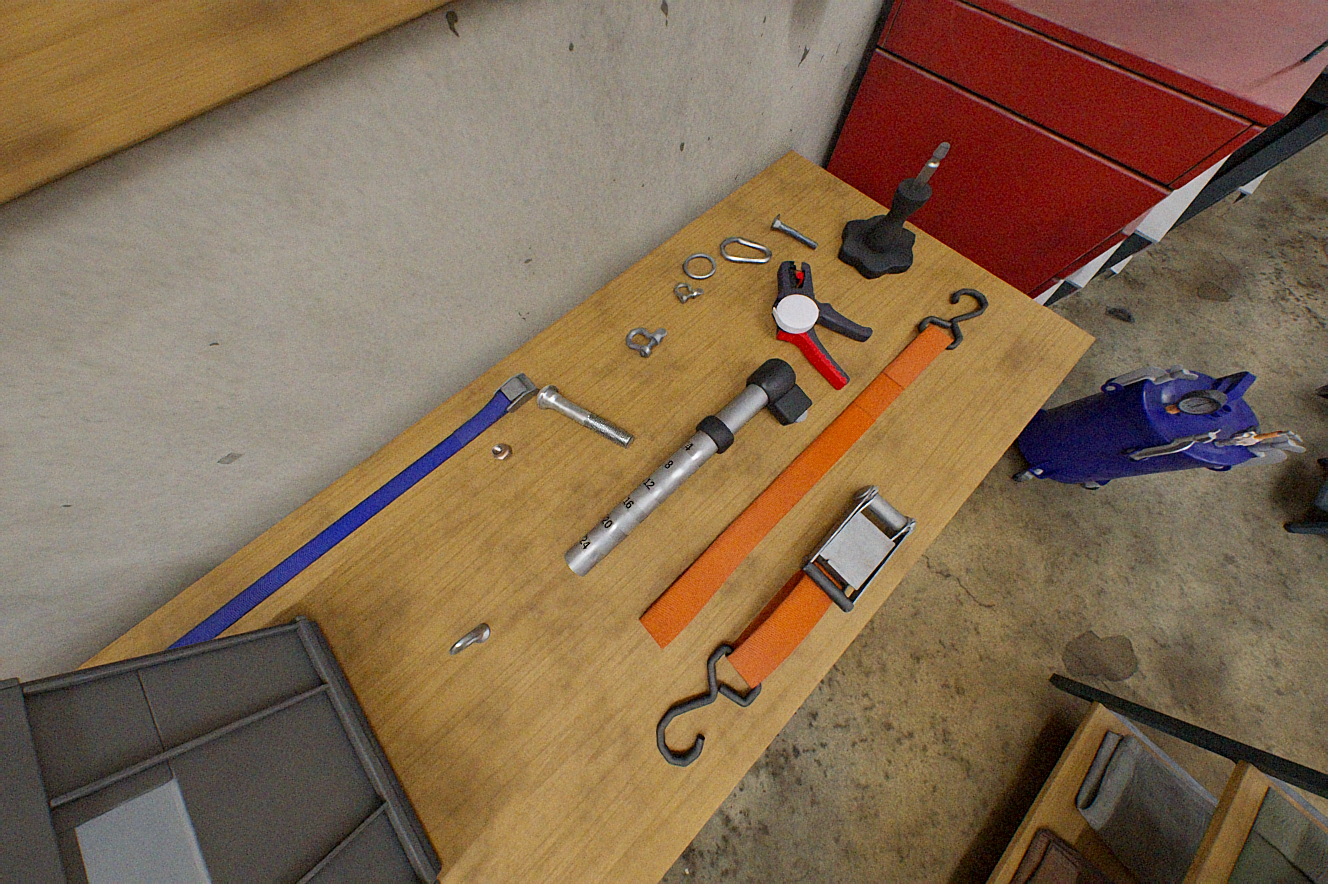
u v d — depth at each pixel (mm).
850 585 282
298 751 237
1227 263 1456
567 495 343
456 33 192
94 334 179
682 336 401
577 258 367
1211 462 803
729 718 281
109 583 272
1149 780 794
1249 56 307
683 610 285
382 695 291
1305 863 594
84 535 238
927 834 891
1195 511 1135
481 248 288
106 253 164
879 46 437
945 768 933
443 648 302
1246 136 302
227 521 304
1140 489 1162
